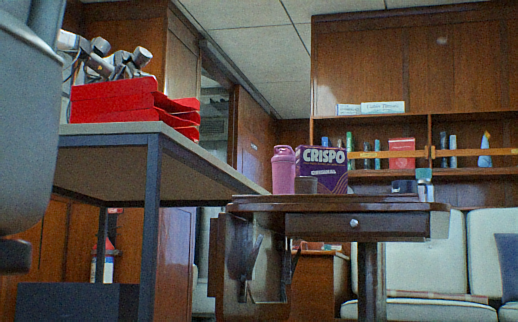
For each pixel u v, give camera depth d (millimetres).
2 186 574
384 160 3866
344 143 3935
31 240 3480
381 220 2051
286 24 4276
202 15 4157
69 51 2612
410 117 3747
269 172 6170
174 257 3920
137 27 3931
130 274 3676
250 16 4154
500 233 3466
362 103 3801
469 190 3733
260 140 5673
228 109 5229
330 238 2213
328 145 3835
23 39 602
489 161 3628
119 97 2236
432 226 2445
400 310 3136
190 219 4184
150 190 1885
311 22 4106
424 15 3957
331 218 2086
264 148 5815
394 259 3596
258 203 2143
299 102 5962
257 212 2158
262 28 4335
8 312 3295
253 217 2299
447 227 2465
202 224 6539
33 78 615
